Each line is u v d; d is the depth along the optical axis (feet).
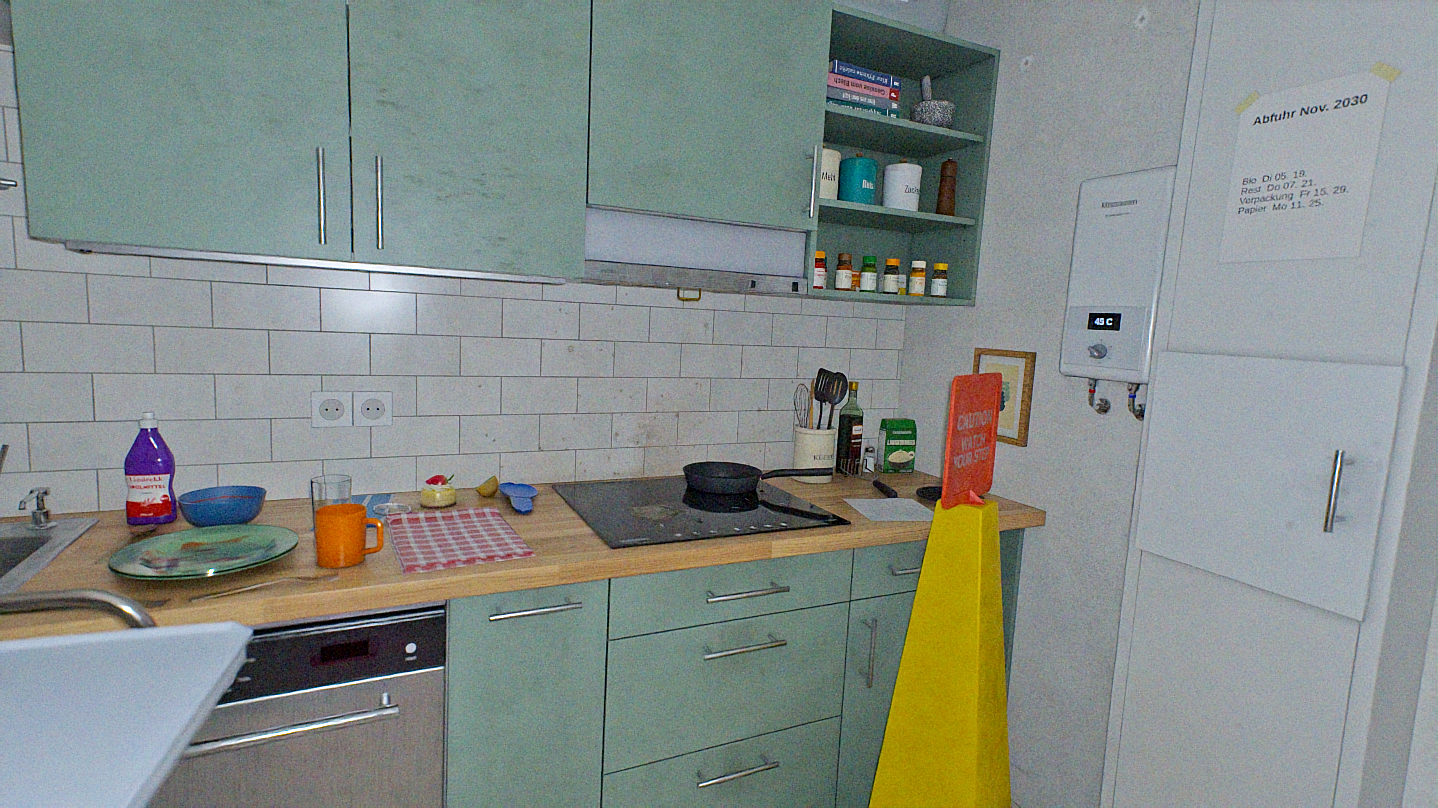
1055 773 6.209
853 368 7.611
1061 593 6.126
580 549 4.618
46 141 3.783
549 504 5.628
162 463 4.688
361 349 5.511
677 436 6.794
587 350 6.296
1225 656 4.495
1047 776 6.281
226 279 5.084
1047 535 6.243
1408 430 3.722
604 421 6.451
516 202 4.834
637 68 5.082
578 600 4.555
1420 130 3.684
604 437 6.471
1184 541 4.660
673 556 4.669
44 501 4.545
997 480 6.727
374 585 3.889
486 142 4.704
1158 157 5.370
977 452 4.700
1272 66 4.255
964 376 4.344
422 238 4.609
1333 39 4.000
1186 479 4.644
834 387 7.004
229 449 5.222
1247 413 4.329
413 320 5.645
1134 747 5.026
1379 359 3.821
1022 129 6.458
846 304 7.463
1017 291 6.508
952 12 7.219
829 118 6.194
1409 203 3.717
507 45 4.687
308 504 5.322
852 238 7.310
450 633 4.226
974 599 4.472
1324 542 4.001
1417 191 3.691
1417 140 3.693
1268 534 4.239
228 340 5.134
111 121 3.882
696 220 5.608
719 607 5.032
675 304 6.610
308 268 5.290
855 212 6.387
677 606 4.881
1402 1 3.751
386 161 4.465
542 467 6.254
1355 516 3.880
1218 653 4.530
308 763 3.937
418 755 4.193
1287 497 4.152
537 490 6.036
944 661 4.578
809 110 5.738
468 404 5.910
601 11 4.923
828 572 5.424
